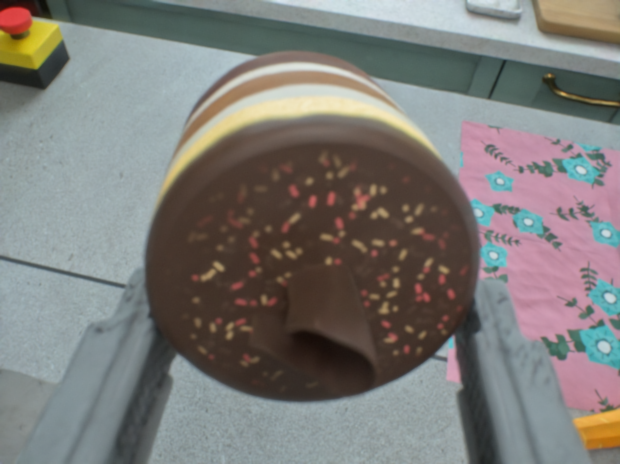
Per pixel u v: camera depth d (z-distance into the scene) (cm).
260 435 42.7
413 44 83.8
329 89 12.8
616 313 51.3
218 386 44.8
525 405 11.0
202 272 12.1
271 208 11.4
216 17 86.8
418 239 12.2
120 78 67.8
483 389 11.7
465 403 13.8
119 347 12.4
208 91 16.5
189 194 11.1
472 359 13.5
